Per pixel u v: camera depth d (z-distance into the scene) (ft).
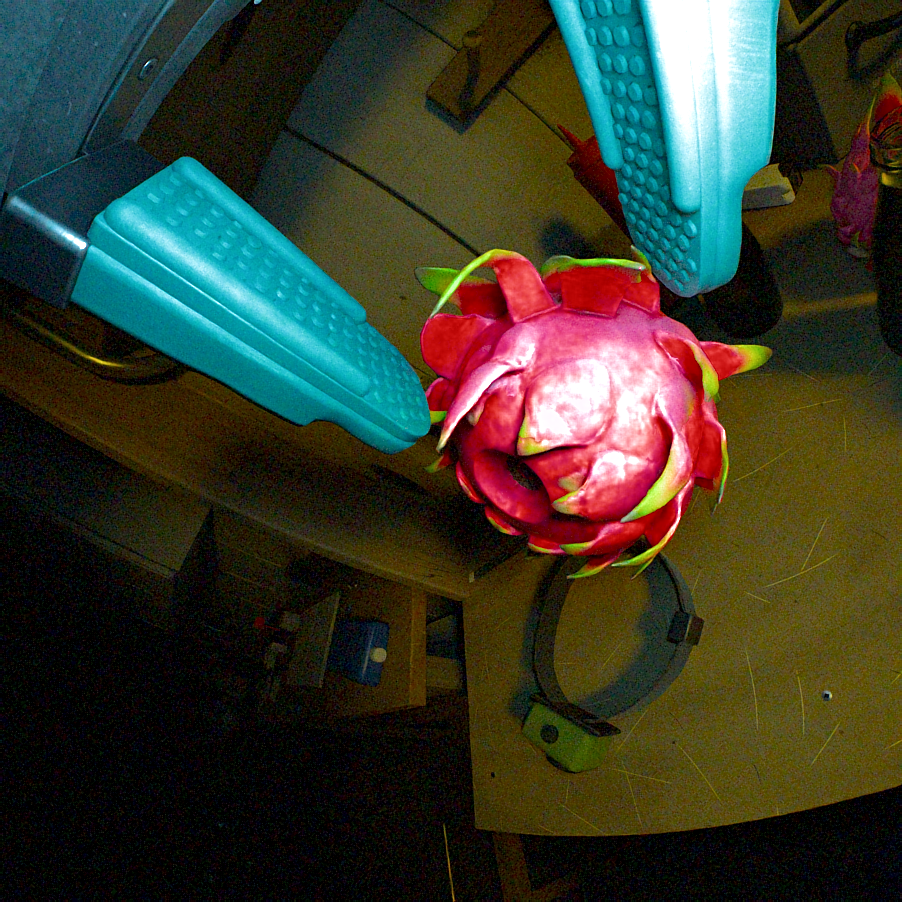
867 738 0.236
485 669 0.996
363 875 3.677
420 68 0.896
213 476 0.883
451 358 0.330
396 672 1.270
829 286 0.538
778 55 0.419
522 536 1.171
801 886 0.836
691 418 0.215
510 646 0.967
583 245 1.399
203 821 6.108
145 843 4.724
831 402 0.491
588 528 0.276
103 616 5.079
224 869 4.915
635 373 0.226
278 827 6.444
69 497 1.703
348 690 1.522
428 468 0.400
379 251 1.409
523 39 0.780
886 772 0.193
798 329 0.597
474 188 1.238
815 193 0.599
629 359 0.228
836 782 0.236
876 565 0.333
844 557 0.386
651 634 0.647
